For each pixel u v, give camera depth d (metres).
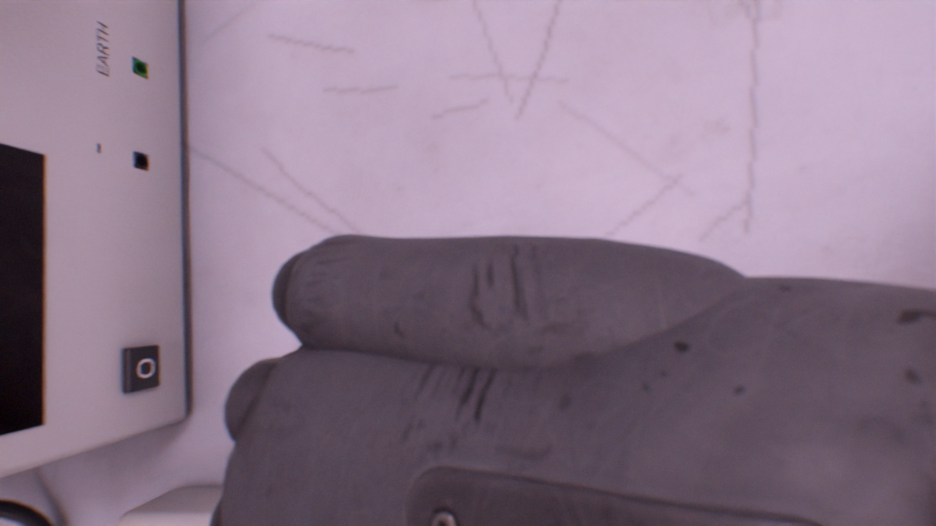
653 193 0.181
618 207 0.183
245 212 0.215
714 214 0.176
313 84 0.213
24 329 0.151
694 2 0.183
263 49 0.219
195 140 0.223
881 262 0.165
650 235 0.180
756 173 0.174
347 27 0.211
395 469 0.056
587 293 0.055
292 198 0.211
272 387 0.072
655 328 0.051
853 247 0.167
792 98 0.174
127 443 0.220
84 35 0.178
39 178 0.158
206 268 0.217
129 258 0.188
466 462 0.052
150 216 0.199
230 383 0.211
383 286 0.066
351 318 0.067
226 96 0.221
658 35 0.185
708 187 0.177
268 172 0.214
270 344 0.209
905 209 0.164
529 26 0.195
